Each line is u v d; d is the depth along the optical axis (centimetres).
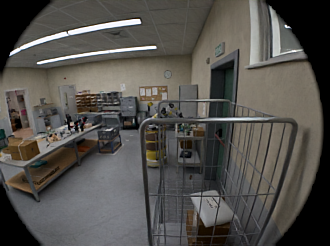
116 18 237.8
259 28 95.3
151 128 311.4
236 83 129.2
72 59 532.4
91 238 168.6
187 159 317.4
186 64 573.1
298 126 58.0
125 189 264.9
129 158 382.6
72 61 570.1
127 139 523.5
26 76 546.8
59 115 714.4
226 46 154.3
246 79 111.3
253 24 95.2
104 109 670.0
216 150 263.2
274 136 76.8
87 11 199.0
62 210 211.4
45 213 201.4
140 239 169.8
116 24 246.5
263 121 53.8
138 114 618.9
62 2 158.2
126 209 218.7
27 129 711.6
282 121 53.0
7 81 455.4
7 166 331.6
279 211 66.3
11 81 475.3
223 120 55.3
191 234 126.4
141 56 578.9
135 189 264.5
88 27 252.1
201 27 288.4
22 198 225.9
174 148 434.6
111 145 406.7
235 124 136.5
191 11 219.3
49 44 322.8
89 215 205.4
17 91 674.0
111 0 177.5
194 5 199.6
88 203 229.6
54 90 679.3
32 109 589.9
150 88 616.9
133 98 637.7
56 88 674.9
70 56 463.9
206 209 89.1
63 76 653.0
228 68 199.4
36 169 277.7
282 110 69.7
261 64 82.9
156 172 316.1
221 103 238.0
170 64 581.0
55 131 366.1
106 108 667.3
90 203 229.7
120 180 291.8
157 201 143.5
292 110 62.0
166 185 273.0
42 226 176.3
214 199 96.9
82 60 572.9
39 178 247.5
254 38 98.0
